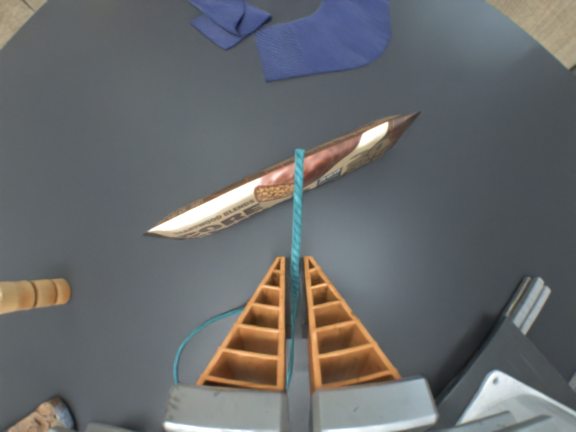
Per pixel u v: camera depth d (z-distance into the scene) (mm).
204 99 227
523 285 173
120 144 227
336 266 196
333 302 80
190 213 149
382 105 215
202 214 150
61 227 218
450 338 179
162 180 217
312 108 218
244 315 77
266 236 203
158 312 198
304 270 98
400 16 232
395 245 195
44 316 204
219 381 56
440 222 195
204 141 220
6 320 206
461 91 213
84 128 234
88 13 272
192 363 190
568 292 173
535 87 209
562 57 508
